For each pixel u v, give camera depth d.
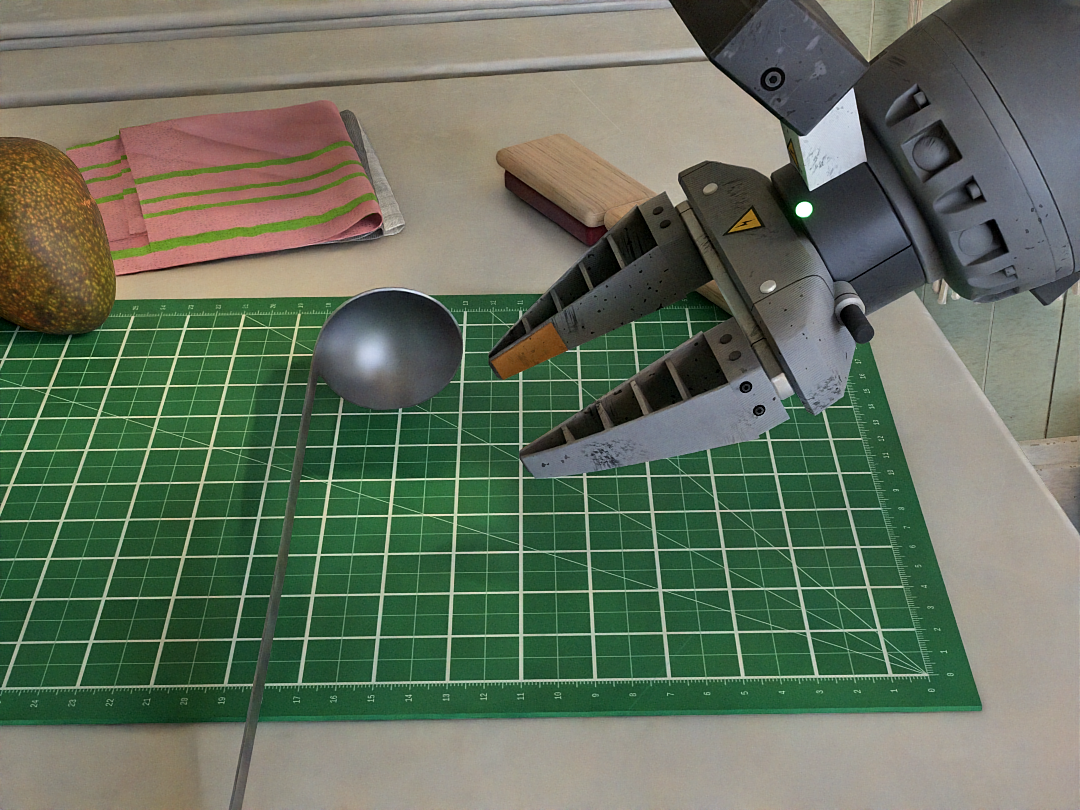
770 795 0.631
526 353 0.739
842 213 0.672
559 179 0.980
